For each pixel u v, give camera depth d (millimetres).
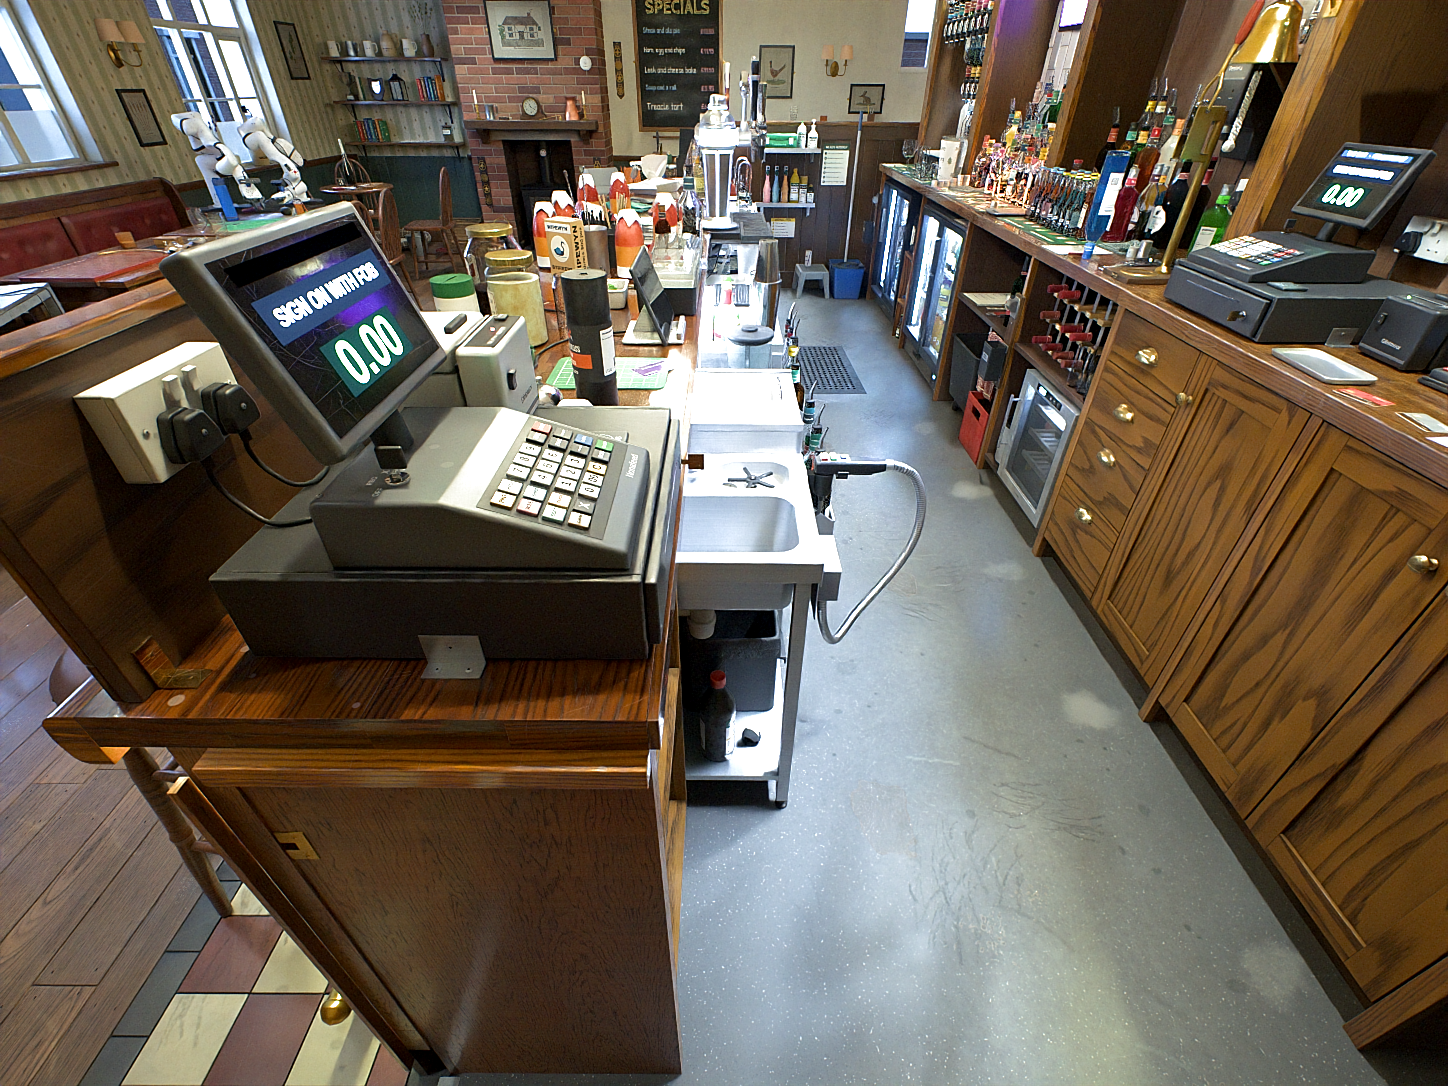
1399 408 1253
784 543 1443
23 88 3953
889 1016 1298
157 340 636
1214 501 1642
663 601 693
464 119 6477
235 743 632
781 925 1438
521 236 7223
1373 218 1521
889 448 3330
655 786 700
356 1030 1274
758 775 1588
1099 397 2133
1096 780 1743
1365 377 1370
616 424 882
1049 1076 1221
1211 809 1675
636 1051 1148
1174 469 1788
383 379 604
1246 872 1541
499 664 668
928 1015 1300
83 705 621
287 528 673
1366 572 1253
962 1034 1274
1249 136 2162
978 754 1808
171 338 652
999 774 1756
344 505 574
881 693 1988
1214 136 1855
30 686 1991
